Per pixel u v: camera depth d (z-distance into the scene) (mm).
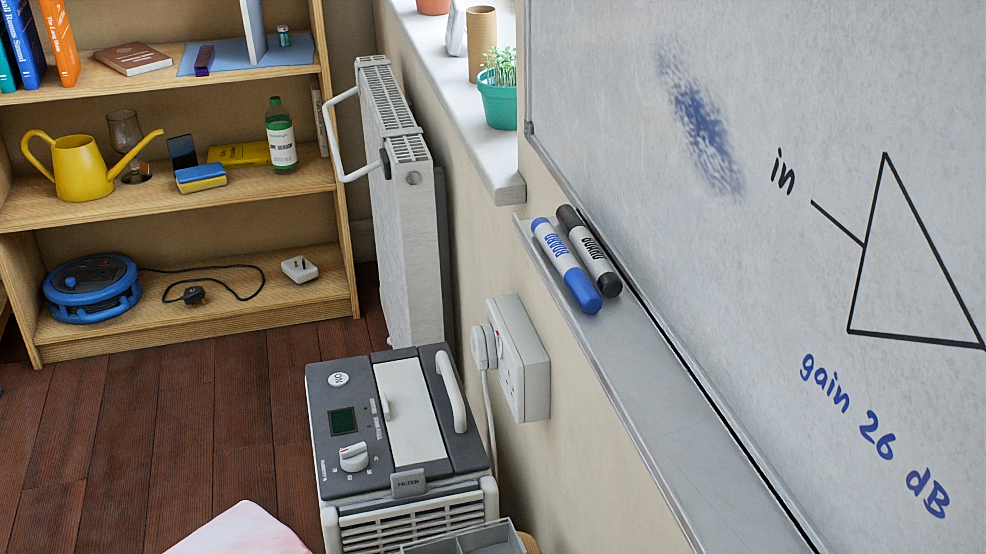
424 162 1495
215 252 2580
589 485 978
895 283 394
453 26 1398
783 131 465
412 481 1200
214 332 2409
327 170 2324
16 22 1943
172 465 2014
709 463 551
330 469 1243
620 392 608
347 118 2499
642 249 684
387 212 1714
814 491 488
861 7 389
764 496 527
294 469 1992
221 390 2228
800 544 497
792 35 444
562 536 1139
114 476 1991
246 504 1803
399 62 1998
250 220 2557
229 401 2192
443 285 1727
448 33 1429
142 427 2123
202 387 2239
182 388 2239
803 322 473
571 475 1048
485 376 1194
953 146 348
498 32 1521
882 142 389
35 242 2429
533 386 1077
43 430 2125
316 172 2316
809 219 453
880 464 425
